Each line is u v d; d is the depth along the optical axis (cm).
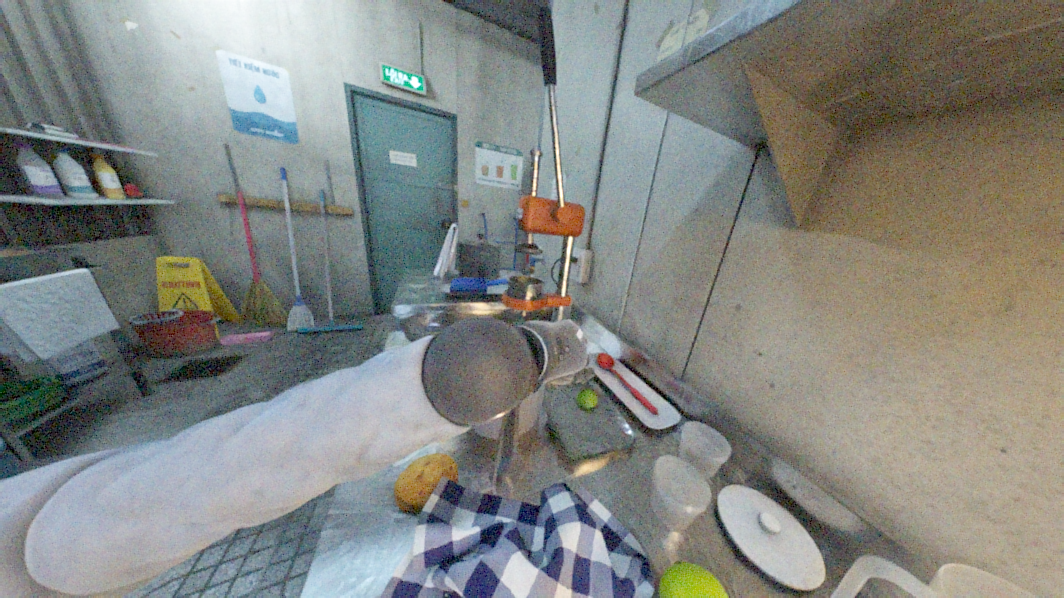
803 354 38.7
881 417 32.1
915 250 29.3
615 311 79.5
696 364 55.0
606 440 45.5
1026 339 24.0
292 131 197.3
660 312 63.4
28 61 129.6
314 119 200.1
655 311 64.9
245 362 174.6
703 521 34.9
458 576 23.2
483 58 231.9
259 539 90.1
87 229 149.1
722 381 50.0
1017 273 24.2
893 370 31.1
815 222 37.0
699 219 53.2
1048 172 22.9
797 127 30.2
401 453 14.3
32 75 130.8
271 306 216.1
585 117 91.0
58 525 11.3
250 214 203.1
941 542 28.5
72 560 11.1
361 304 258.1
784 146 30.4
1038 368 23.5
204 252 199.6
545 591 22.0
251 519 13.5
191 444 13.1
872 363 32.6
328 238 229.0
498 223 288.6
